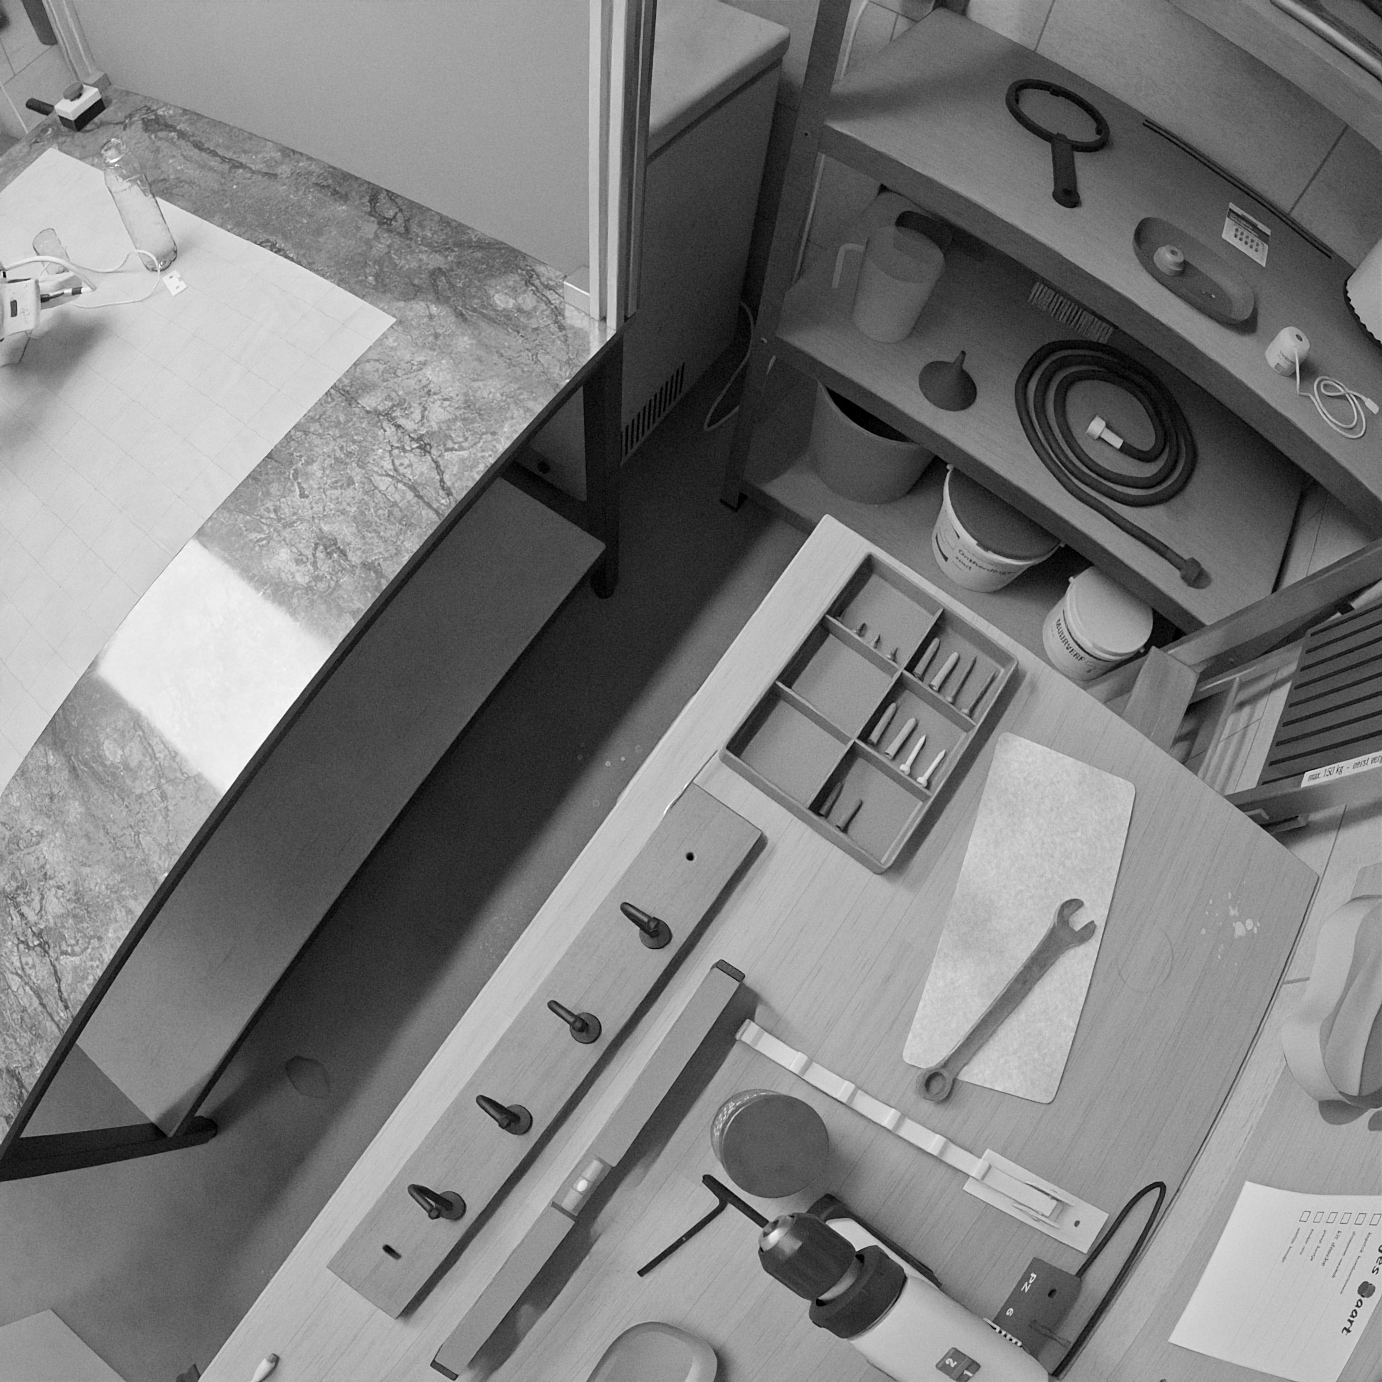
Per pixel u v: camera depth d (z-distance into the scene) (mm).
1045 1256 696
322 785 1457
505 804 1702
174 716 923
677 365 1790
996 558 1576
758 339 1427
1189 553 1334
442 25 831
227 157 1187
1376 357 978
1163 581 1314
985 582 1699
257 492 1008
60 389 1042
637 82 768
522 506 1625
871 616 861
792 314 1412
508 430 1047
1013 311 1454
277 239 1130
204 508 997
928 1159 722
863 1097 721
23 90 1607
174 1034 1315
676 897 761
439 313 1096
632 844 790
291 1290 650
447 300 1103
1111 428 1394
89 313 1083
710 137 1273
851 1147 723
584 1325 663
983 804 814
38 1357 1120
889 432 1849
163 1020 1320
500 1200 693
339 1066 1538
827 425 1640
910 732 830
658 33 1204
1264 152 1010
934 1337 444
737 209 1543
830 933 777
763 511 1912
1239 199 1045
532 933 762
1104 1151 727
